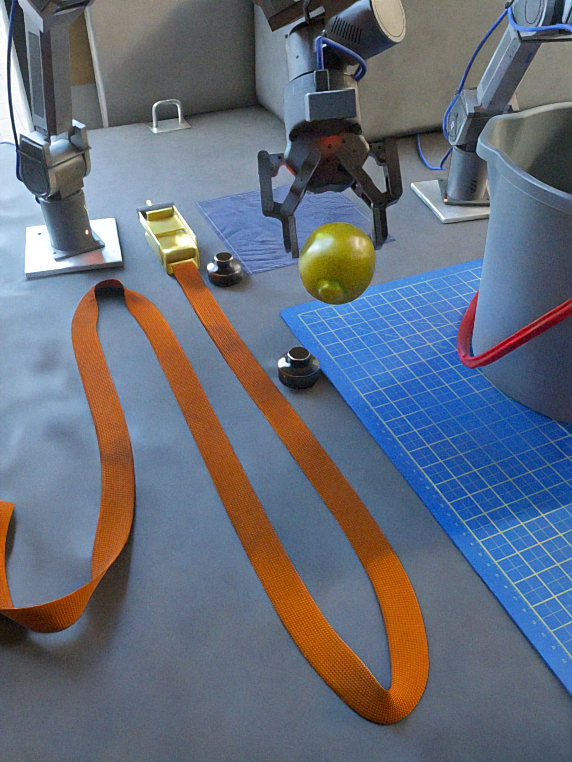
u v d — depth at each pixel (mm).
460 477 721
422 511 692
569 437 765
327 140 677
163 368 858
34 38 841
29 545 661
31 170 957
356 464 739
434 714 542
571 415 771
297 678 563
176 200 1203
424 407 802
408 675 561
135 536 669
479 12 1293
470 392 822
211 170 1295
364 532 671
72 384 837
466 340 878
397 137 1401
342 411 801
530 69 1419
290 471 732
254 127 1456
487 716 540
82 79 1443
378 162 685
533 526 674
